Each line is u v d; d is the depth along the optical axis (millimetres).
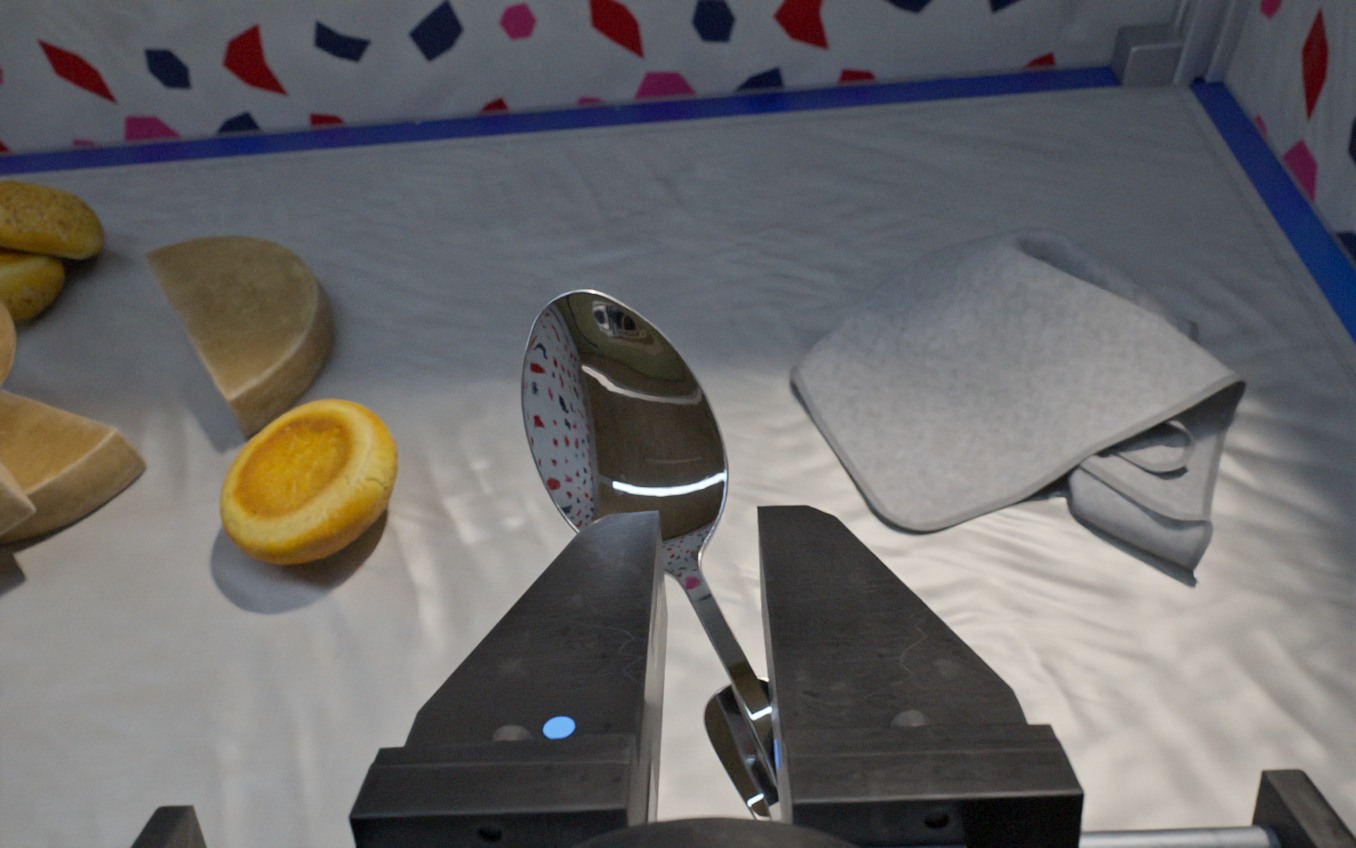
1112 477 384
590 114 636
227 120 654
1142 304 438
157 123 657
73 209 544
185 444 474
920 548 393
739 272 516
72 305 556
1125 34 585
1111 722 338
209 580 418
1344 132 474
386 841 120
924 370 447
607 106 640
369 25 603
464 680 152
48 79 634
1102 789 324
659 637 180
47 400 505
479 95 637
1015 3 585
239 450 467
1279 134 531
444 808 119
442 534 422
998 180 545
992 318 437
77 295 562
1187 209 513
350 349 507
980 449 420
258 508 399
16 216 523
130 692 386
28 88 640
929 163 562
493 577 405
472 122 644
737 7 590
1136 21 591
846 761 121
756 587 389
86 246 550
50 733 378
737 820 102
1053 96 595
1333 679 340
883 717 137
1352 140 468
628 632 160
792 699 142
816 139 590
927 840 117
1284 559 373
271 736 367
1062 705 344
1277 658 347
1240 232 497
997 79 615
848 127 595
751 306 498
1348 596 360
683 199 563
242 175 629
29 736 378
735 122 611
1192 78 586
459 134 636
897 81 624
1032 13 589
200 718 375
